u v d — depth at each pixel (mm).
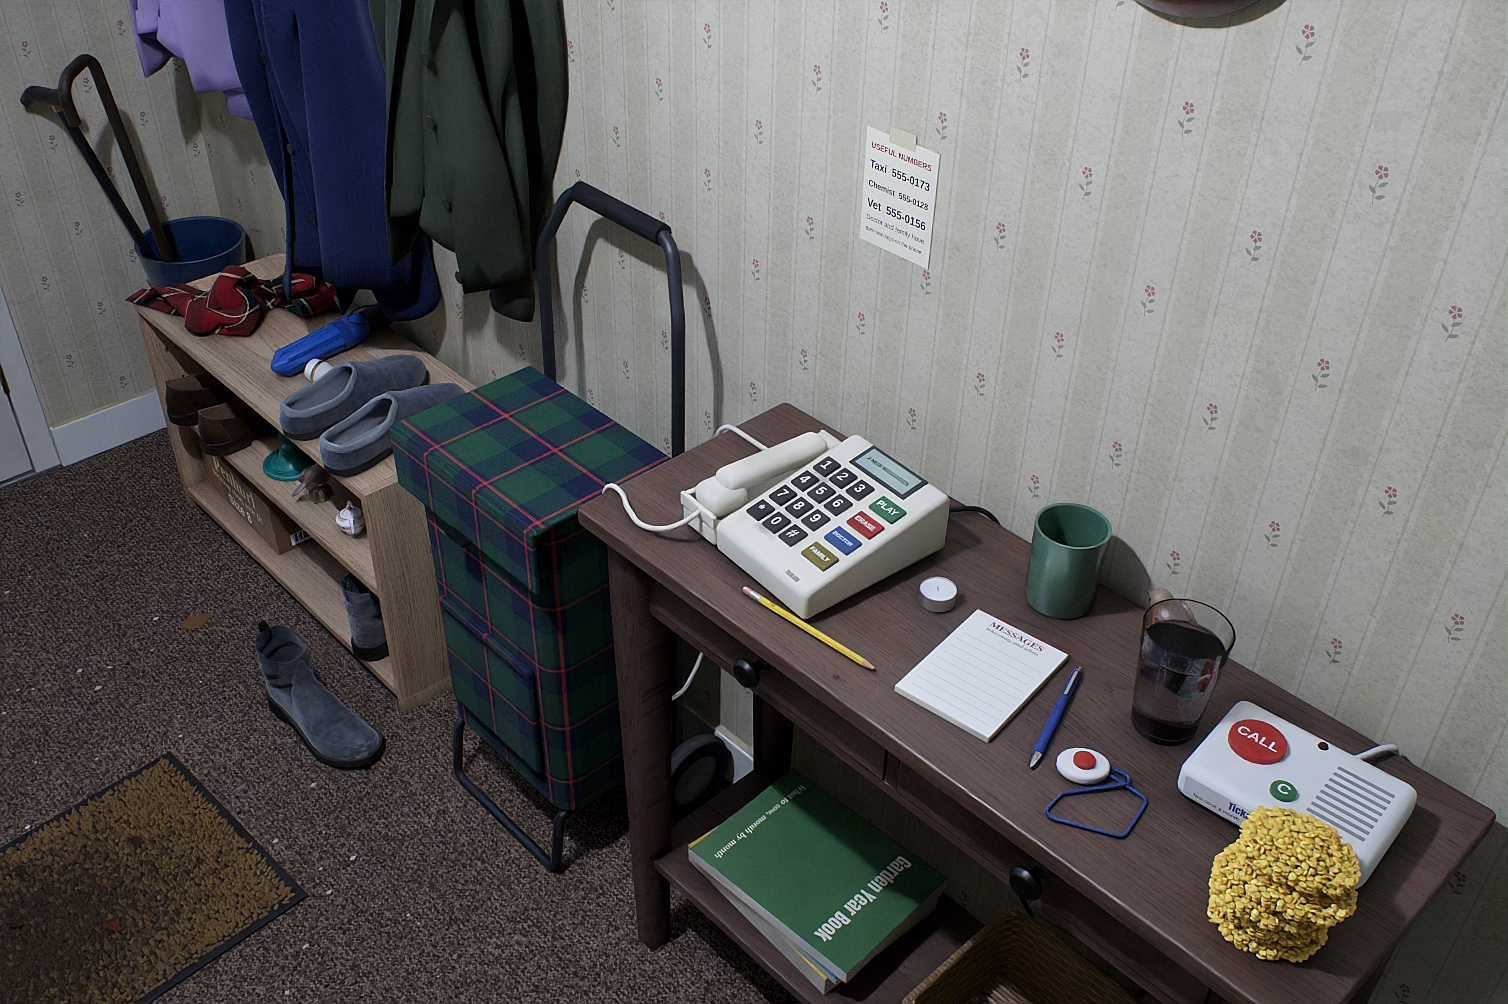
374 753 2301
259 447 2588
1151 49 1220
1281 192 1185
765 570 1455
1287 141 1163
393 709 2415
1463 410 1146
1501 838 1283
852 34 1465
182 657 2509
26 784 2269
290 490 2485
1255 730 1262
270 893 2102
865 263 1589
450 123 1815
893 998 1756
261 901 2086
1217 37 1171
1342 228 1158
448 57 1782
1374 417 1206
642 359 2004
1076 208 1346
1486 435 1140
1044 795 1261
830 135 1548
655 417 2041
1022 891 1271
